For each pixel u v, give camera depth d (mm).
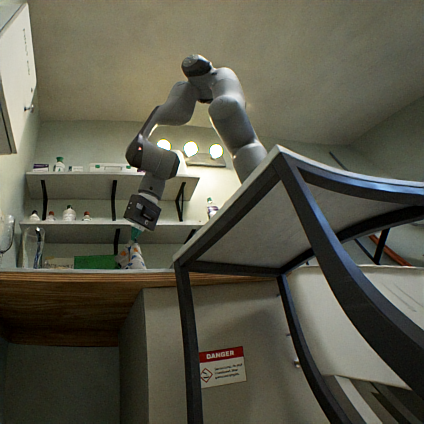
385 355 210
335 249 250
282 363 611
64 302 883
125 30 1483
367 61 1548
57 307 931
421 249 1460
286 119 1909
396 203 400
